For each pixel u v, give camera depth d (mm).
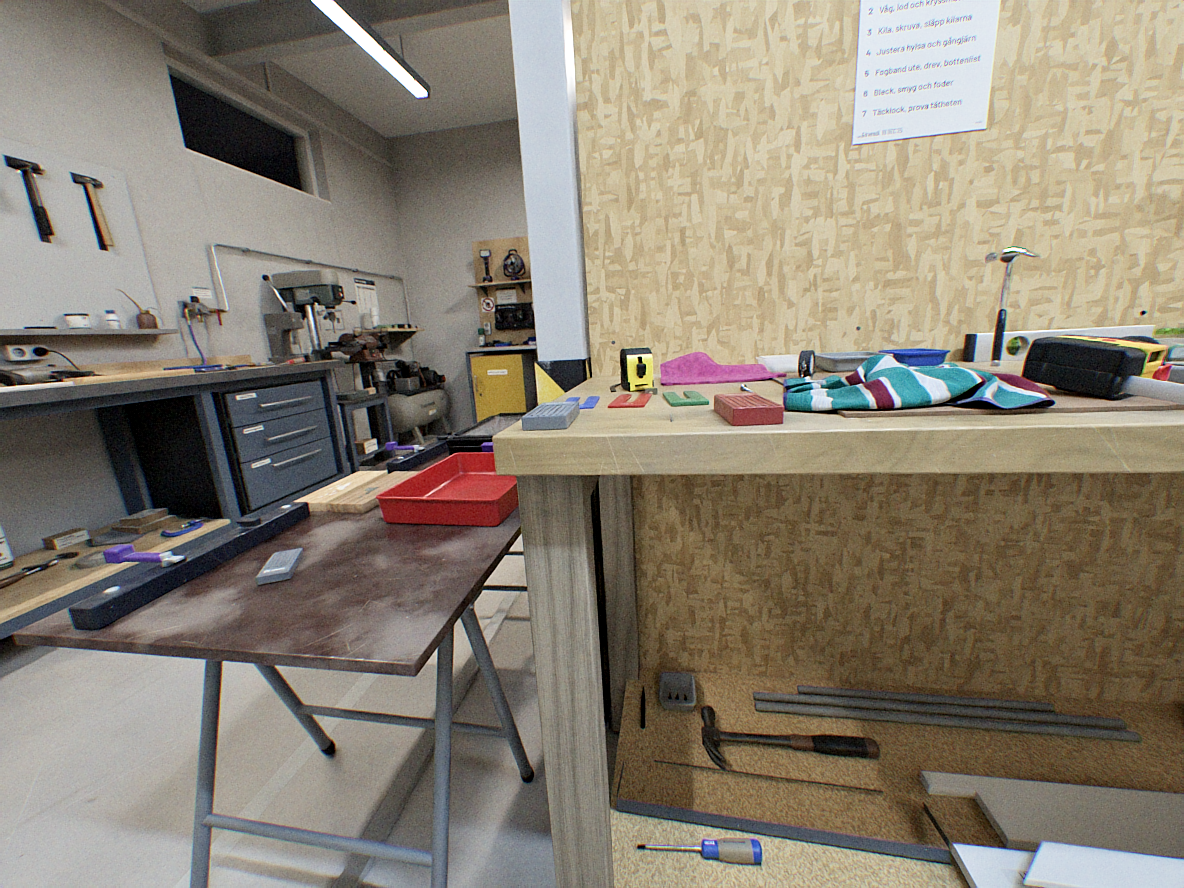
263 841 938
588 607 498
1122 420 358
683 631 1097
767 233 875
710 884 686
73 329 2062
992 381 421
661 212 898
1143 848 681
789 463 397
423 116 4213
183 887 863
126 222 2357
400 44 3184
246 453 2311
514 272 4682
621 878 700
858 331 887
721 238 891
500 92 3883
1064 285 814
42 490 2047
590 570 504
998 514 919
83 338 2200
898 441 378
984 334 819
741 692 1042
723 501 1009
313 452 2684
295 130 3603
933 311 858
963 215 816
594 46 854
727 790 823
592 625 510
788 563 1015
